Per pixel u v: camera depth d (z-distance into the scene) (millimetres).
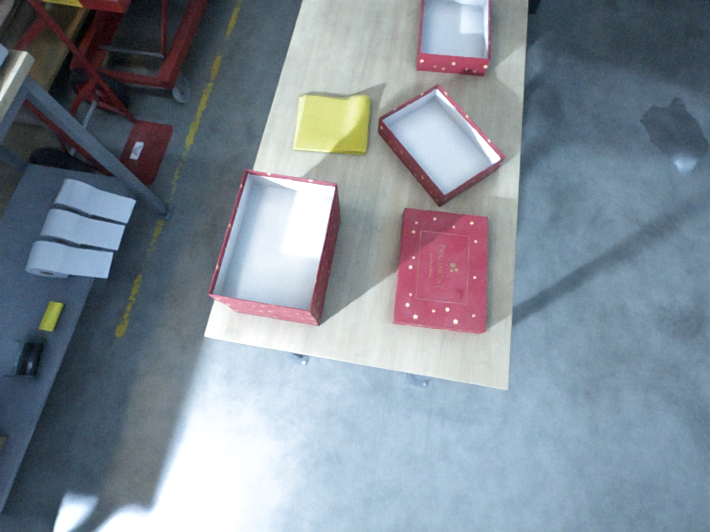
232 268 689
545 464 1492
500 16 1022
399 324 767
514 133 910
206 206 1814
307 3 1029
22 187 1556
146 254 1738
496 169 869
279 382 1575
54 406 1539
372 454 1497
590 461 1497
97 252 1438
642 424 1540
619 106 2013
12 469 1246
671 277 1730
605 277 1726
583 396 1570
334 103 921
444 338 761
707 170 1900
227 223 1789
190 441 1505
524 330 1650
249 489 1456
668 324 1664
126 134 1931
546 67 2087
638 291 1708
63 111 1162
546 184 1868
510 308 781
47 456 1484
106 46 1853
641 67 2093
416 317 740
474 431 1526
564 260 1749
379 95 939
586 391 1577
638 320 1668
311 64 966
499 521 1432
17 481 1457
